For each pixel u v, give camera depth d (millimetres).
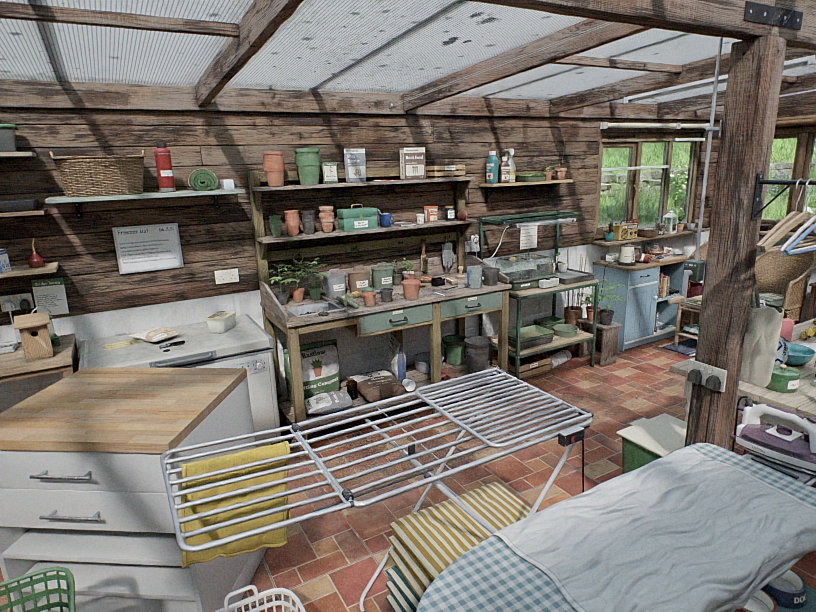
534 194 4621
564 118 4609
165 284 3322
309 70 2957
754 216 1876
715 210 1940
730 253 1916
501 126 4301
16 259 2906
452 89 3269
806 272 4876
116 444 1731
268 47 2472
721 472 1488
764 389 2364
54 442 1752
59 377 3127
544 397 2041
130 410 1957
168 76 2892
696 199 5765
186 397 2052
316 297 3607
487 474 3119
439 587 1119
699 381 2070
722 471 1492
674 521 1295
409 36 2439
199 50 2450
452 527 2060
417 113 3875
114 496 1802
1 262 2695
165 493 1781
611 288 4678
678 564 1159
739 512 1320
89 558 1915
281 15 1710
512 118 4338
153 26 1962
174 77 2923
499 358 4024
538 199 4656
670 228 5443
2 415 1951
